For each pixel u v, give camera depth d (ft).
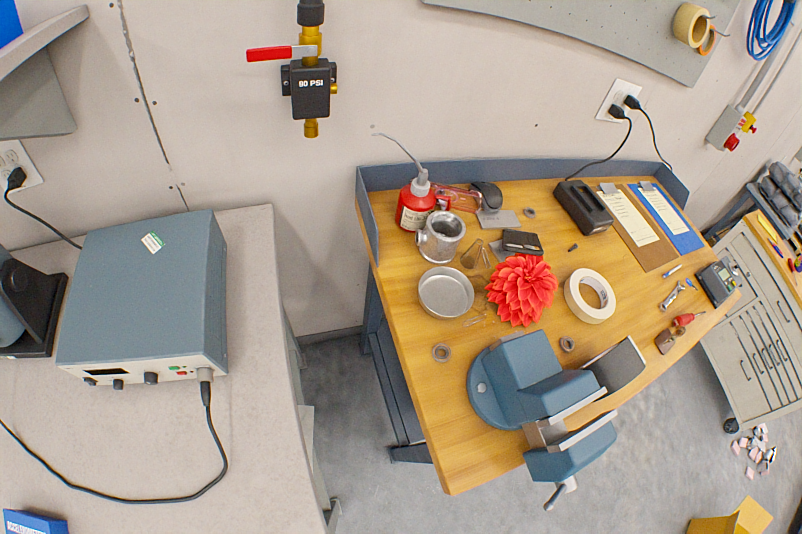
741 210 8.775
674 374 4.803
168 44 1.093
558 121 2.331
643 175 3.333
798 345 2.644
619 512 3.144
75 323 0.955
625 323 1.903
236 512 0.951
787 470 3.005
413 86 1.775
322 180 2.153
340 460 3.450
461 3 1.350
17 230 1.301
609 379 1.317
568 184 2.519
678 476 3.450
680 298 2.145
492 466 1.268
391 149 2.123
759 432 3.705
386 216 2.157
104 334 0.978
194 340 1.085
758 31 1.517
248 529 0.914
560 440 0.994
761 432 3.667
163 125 1.406
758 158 4.884
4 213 1.148
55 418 0.880
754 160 4.861
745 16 1.581
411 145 2.146
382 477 3.391
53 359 1.060
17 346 0.941
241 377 1.351
